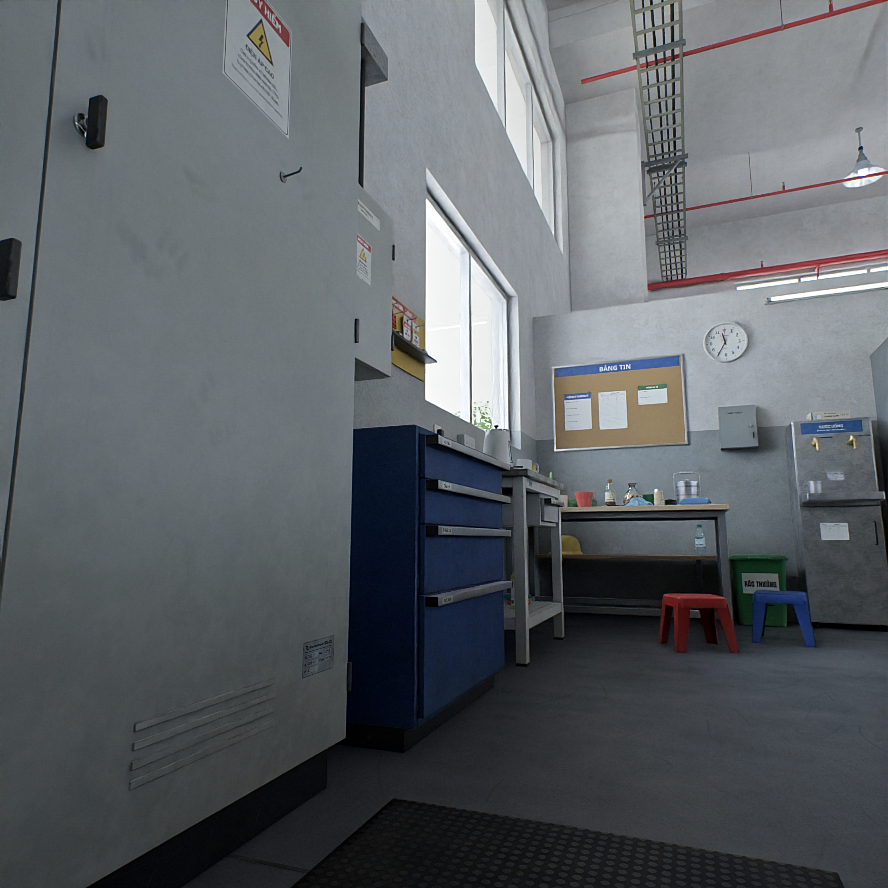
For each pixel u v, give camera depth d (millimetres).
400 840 1140
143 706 907
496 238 4351
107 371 882
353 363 1537
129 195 936
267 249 1241
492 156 4373
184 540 995
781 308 4619
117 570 878
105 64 913
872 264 10371
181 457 999
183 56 1060
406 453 1743
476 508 2133
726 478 4583
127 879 916
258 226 1219
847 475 4023
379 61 2470
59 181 833
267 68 1279
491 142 4369
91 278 867
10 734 735
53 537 795
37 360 789
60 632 797
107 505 869
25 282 781
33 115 806
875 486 3962
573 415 5032
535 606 3292
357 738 1676
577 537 4902
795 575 4340
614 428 4901
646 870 1040
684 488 3922
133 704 891
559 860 1070
